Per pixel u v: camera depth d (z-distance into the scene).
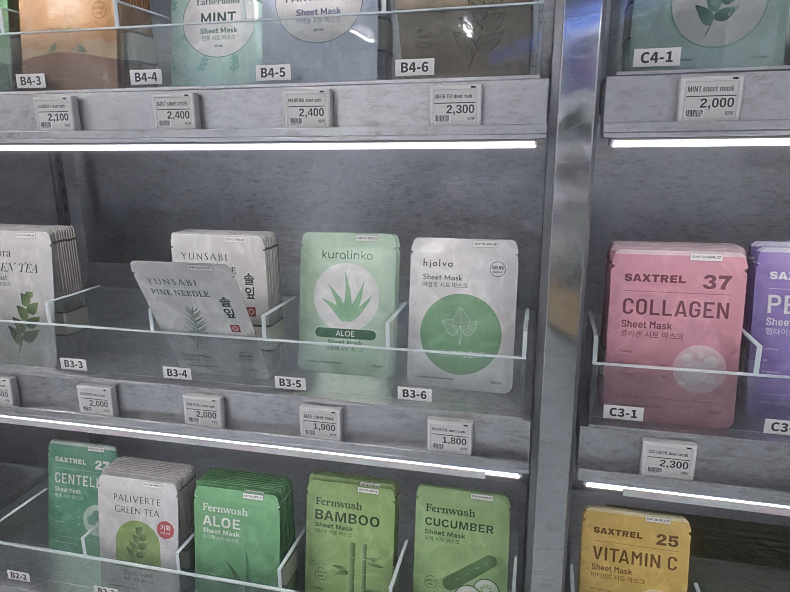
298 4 0.578
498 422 0.601
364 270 0.701
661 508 0.992
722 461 0.558
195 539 0.775
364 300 0.703
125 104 0.612
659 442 0.557
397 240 0.694
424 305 0.670
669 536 0.696
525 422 0.594
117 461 0.822
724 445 0.554
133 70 0.610
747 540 0.910
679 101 0.485
